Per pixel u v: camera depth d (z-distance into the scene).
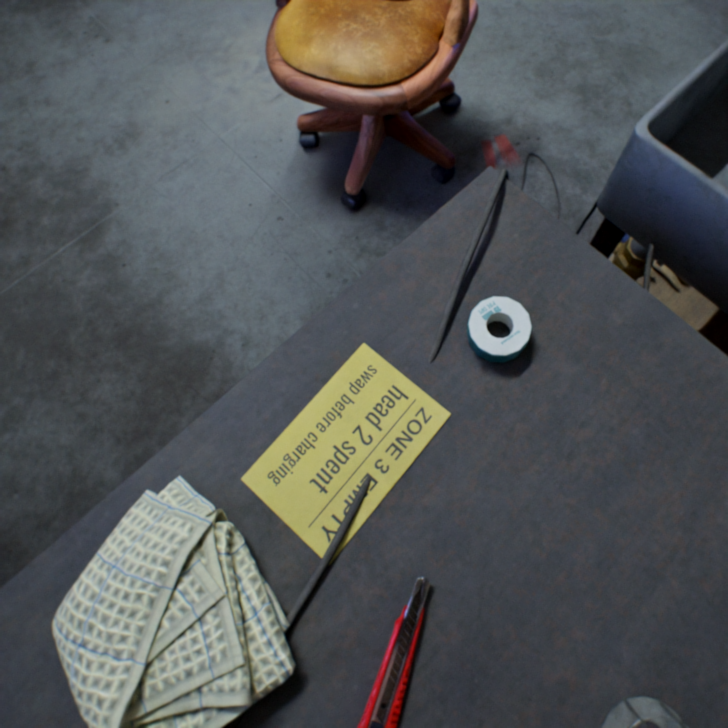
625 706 0.307
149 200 1.475
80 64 1.682
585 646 0.322
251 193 1.478
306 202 1.463
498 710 0.310
